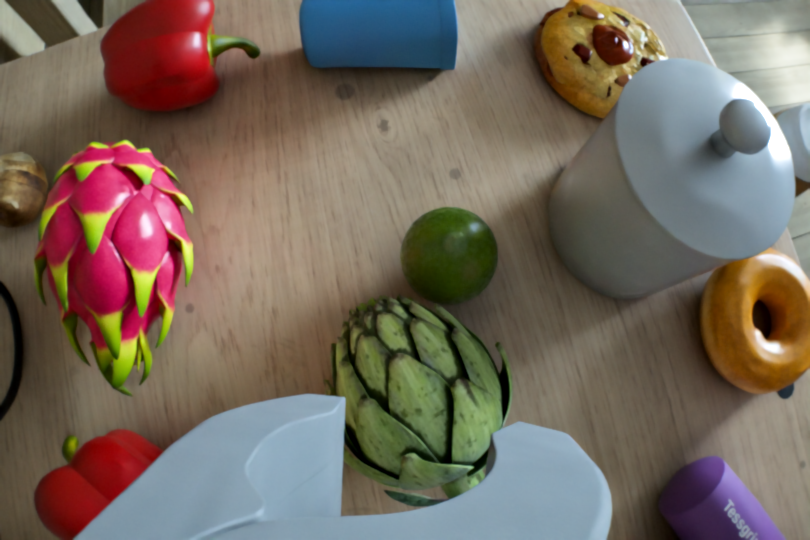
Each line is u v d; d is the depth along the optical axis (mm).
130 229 242
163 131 337
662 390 310
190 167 331
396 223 328
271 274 317
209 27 306
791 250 336
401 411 218
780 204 212
